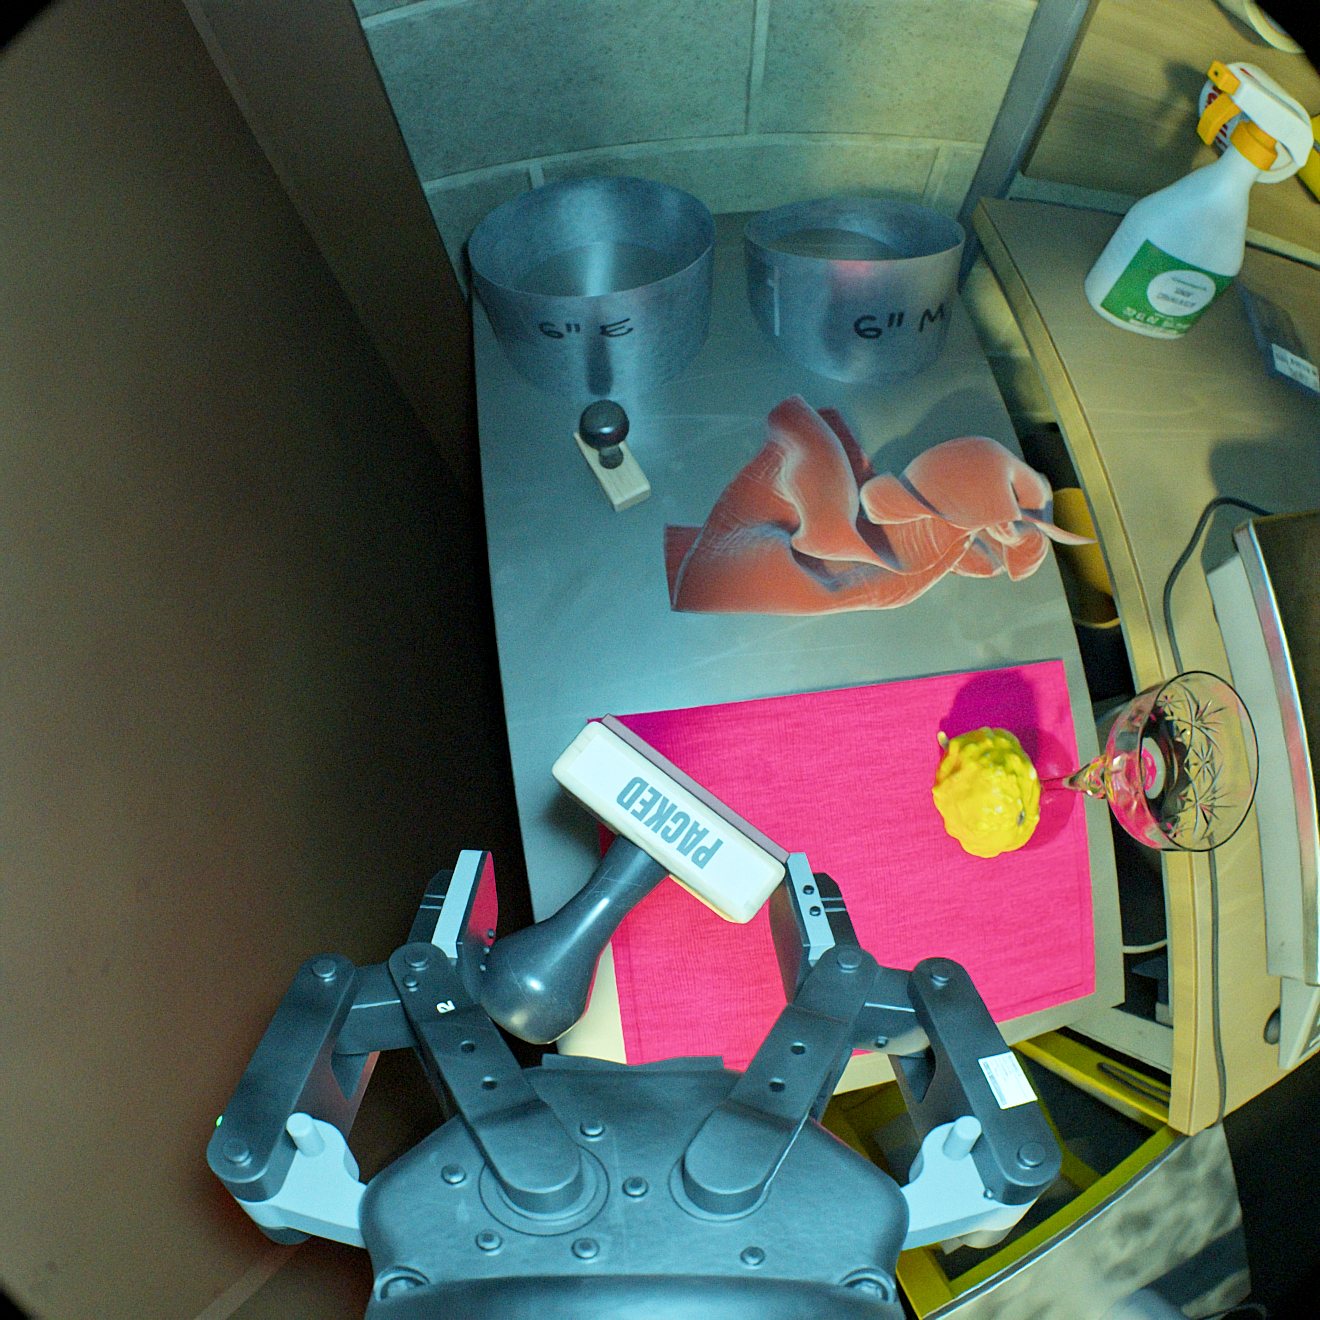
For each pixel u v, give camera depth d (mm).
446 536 880
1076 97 376
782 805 429
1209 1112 337
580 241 512
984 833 359
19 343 182
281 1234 88
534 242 490
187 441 321
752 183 545
